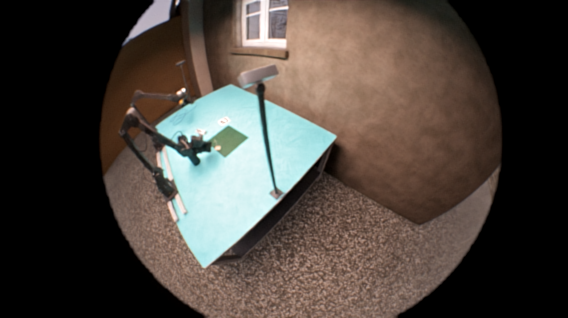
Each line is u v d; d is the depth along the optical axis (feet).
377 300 1.453
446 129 1.776
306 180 4.383
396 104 2.453
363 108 3.068
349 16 1.907
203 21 4.791
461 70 0.934
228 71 5.973
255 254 3.005
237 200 2.105
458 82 1.123
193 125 3.446
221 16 3.815
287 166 2.756
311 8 2.188
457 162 1.732
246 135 3.310
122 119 3.570
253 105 4.367
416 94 2.012
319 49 2.843
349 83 2.935
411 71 1.839
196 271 1.866
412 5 0.908
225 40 4.685
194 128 3.350
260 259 2.904
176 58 6.582
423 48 1.377
